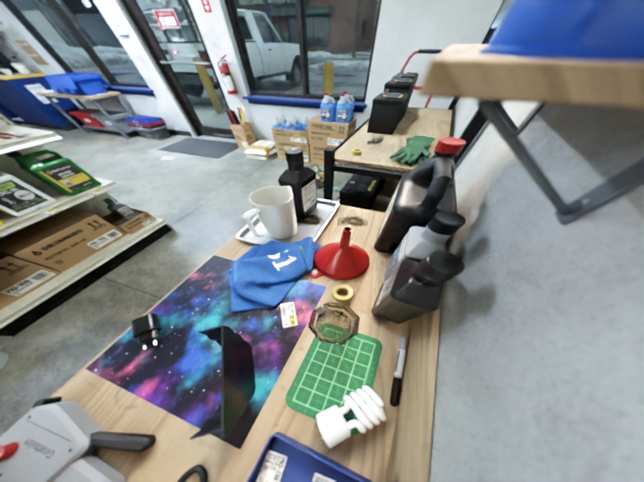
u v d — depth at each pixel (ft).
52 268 4.272
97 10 7.470
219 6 6.238
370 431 1.001
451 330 0.964
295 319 1.393
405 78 3.449
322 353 1.241
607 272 0.458
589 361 0.423
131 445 0.907
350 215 2.217
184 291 1.553
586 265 0.507
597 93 0.306
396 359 1.224
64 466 0.851
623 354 0.380
